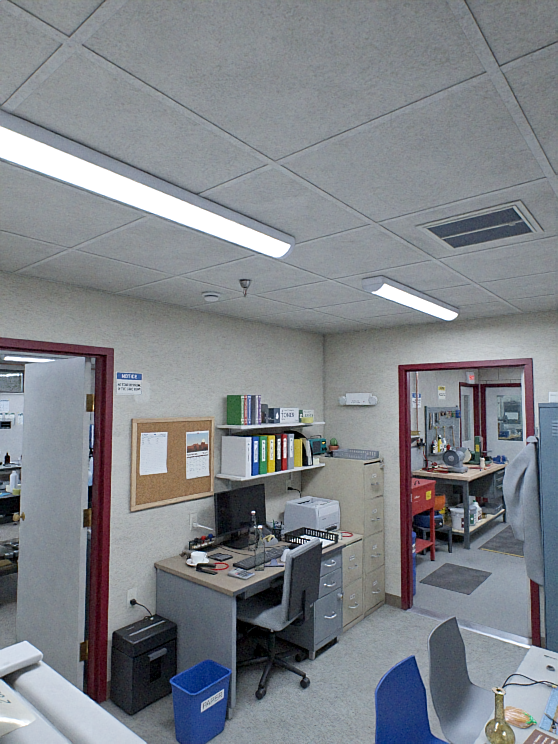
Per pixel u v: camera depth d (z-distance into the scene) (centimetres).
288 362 442.5
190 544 346.4
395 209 171.9
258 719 273.5
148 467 319.2
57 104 111.6
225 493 352.6
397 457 429.9
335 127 120.7
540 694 177.3
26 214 177.3
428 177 147.4
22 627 351.1
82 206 169.9
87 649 297.8
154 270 251.4
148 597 317.6
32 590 342.2
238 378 390.8
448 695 212.7
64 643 305.5
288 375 441.8
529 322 365.3
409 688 188.3
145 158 136.3
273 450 378.5
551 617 314.0
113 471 301.2
